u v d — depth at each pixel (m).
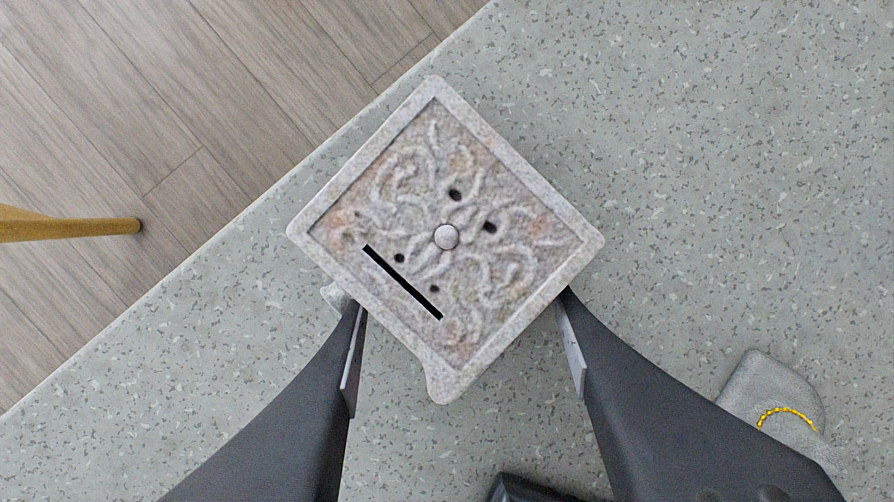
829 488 0.080
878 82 0.206
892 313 0.212
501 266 0.122
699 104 0.204
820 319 0.211
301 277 0.203
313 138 1.096
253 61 1.082
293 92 1.088
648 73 0.202
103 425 0.204
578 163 0.204
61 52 1.067
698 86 0.203
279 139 1.094
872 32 0.204
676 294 0.208
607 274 0.207
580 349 0.115
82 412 0.203
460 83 0.200
